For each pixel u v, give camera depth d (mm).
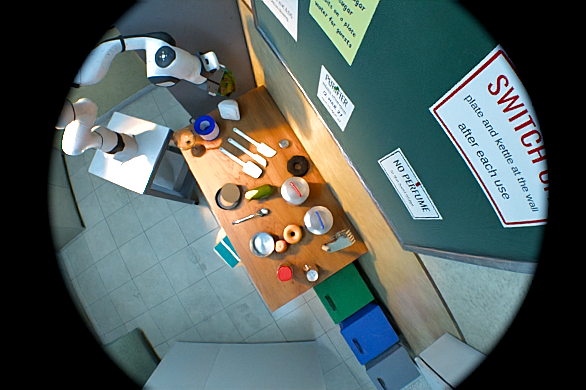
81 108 733
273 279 1033
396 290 999
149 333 1637
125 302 1664
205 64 713
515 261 266
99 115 1795
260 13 624
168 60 592
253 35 857
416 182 414
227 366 1364
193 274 1727
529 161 195
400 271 815
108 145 939
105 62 542
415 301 830
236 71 1159
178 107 1929
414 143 364
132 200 1792
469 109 237
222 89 913
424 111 306
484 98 212
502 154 225
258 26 698
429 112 299
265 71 1003
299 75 642
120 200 1788
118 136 989
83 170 1811
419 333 1010
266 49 817
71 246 1704
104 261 1705
